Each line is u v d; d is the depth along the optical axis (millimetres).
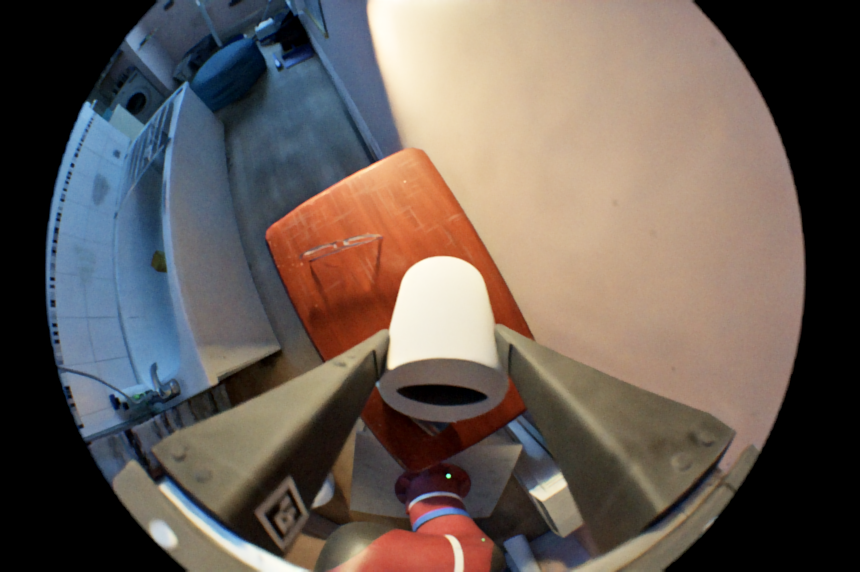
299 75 1180
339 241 389
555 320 335
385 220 398
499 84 194
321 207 391
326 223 390
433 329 123
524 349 89
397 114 534
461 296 150
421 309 141
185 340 483
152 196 786
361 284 386
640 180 116
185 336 484
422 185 409
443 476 461
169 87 890
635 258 152
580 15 67
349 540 164
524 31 118
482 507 476
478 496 480
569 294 274
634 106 87
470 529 266
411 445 367
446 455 370
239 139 1107
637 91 77
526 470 528
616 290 189
